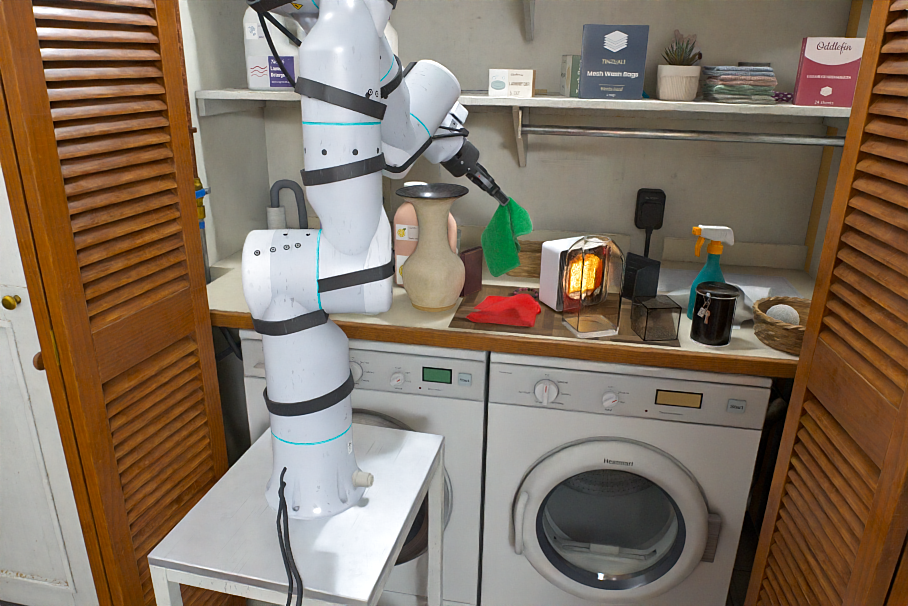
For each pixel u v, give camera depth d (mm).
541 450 1545
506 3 1902
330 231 889
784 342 1378
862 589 997
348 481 1026
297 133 2152
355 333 1504
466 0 1919
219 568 894
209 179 1862
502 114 2010
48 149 1024
